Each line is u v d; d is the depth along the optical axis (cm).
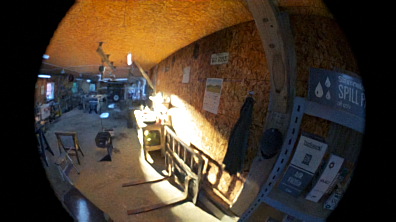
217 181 125.0
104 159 165.7
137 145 274.8
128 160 201.1
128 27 96.7
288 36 49.6
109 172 143.0
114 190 109.8
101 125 334.4
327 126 36.5
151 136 263.9
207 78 137.5
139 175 168.2
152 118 242.6
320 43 30.9
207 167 141.2
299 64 52.1
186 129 182.9
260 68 80.9
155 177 172.1
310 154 23.8
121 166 174.1
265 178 70.4
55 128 143.5
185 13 83.1
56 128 148.5
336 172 11.2
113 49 164.9
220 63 118.1
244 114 87.8
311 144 24.2
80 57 141.6
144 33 123.8
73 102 432.5
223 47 112.6
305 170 24.1
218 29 112.2
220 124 122.3
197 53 148.6
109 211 67.1
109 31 90.6
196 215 108.4
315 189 17.8
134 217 79.1
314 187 18.6
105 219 39.5
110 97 873.8
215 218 103.8
